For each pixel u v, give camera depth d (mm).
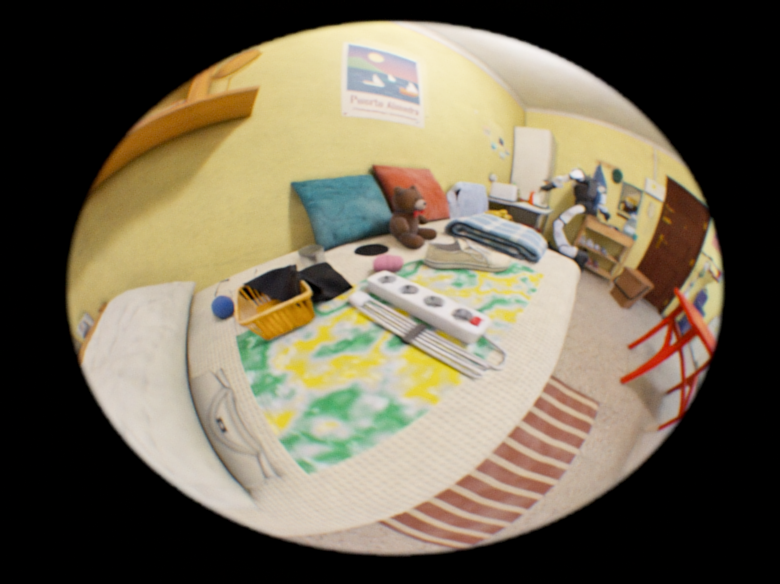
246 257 584
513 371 232
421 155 783
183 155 158
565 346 805
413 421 181
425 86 394
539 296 389
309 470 101
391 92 383
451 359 255
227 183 364
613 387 433
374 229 664
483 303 375
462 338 286
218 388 172
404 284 370
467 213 1190
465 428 164
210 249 456
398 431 168
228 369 221
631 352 567
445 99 518
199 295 404
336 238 597
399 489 85
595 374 571
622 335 732
